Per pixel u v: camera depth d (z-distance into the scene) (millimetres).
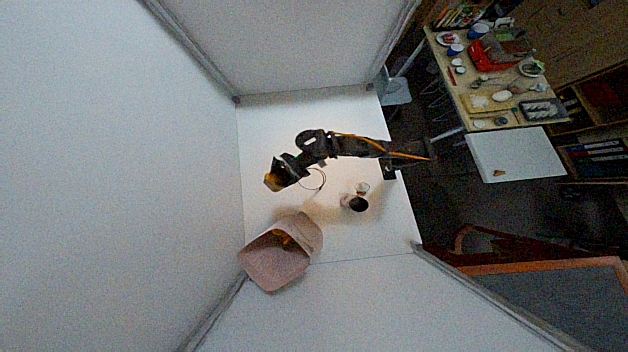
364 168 770
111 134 285
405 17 513
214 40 543
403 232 703
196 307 397
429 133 1738
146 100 361
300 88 858
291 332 368
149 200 330
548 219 1508
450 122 1765
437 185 1611
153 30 414
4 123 185
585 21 1368
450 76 1033
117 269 261
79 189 234
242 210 727
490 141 959
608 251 1418
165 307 324
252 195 745
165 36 451
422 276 521
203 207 482
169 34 467
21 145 193
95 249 240
